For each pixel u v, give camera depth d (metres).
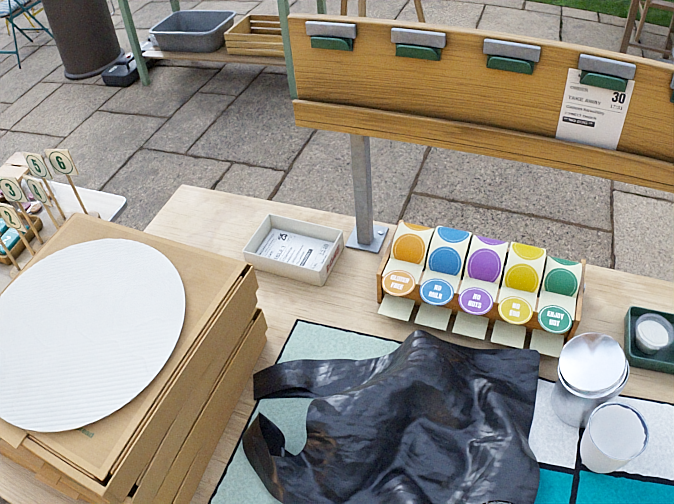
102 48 3.439
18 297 0.649
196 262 0.687
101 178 2.631
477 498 0.604
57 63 3.785
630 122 0.594
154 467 0.552
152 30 3.119
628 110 0.584
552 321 0.724
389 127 0.709
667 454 0.630
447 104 0.672
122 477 0.503
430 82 0.658
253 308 0.742
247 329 0.727
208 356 0.625
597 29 3.571
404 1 4.006
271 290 0.890
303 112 0.739
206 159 2.664
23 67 3.847
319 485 0.642
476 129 0.664
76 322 0.615
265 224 0.957
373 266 0.913
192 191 1.086
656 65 0.533
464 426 0.687
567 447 0.658
